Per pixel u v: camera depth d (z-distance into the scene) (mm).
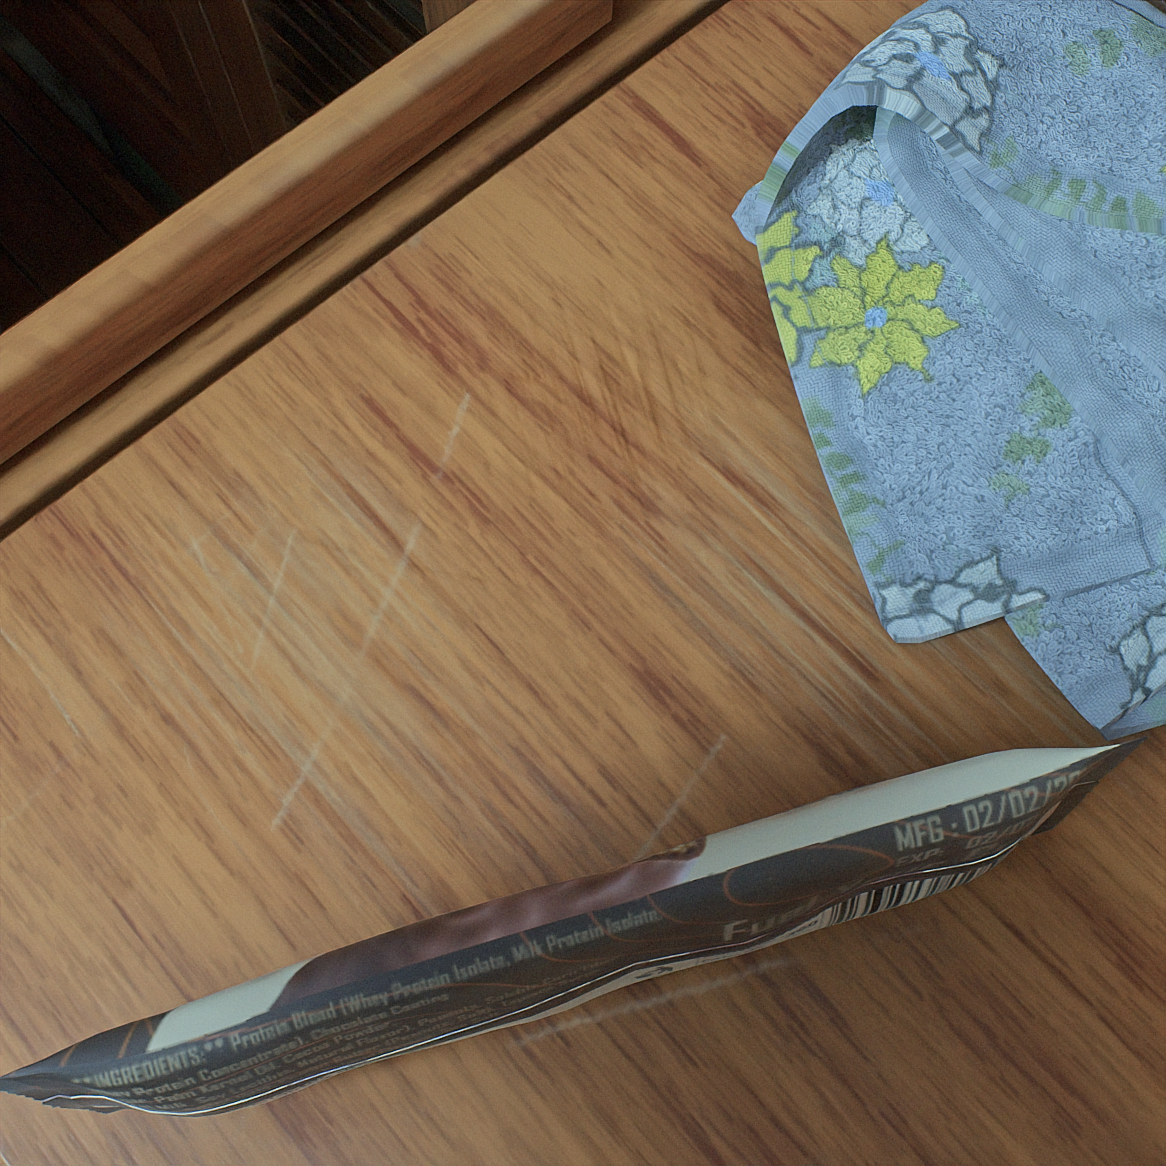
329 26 573
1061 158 320
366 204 363
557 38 366
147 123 913
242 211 333
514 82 367
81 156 1178
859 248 327
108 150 1222
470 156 368
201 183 905
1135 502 305
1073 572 305
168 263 328
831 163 329
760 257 329
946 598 311
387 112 343
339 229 361
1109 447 307
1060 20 329
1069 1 332
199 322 352
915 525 317
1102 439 308
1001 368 317
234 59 686
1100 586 306
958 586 311
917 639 311
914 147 328
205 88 757
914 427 321
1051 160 320
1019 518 310
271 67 661
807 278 327
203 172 882
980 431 317
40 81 1253
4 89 1247
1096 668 301
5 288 1269
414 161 361
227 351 350
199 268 333
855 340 325
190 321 344
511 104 374
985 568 309
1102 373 310
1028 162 319
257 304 353
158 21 744
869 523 320
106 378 338
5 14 1036
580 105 379
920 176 326
